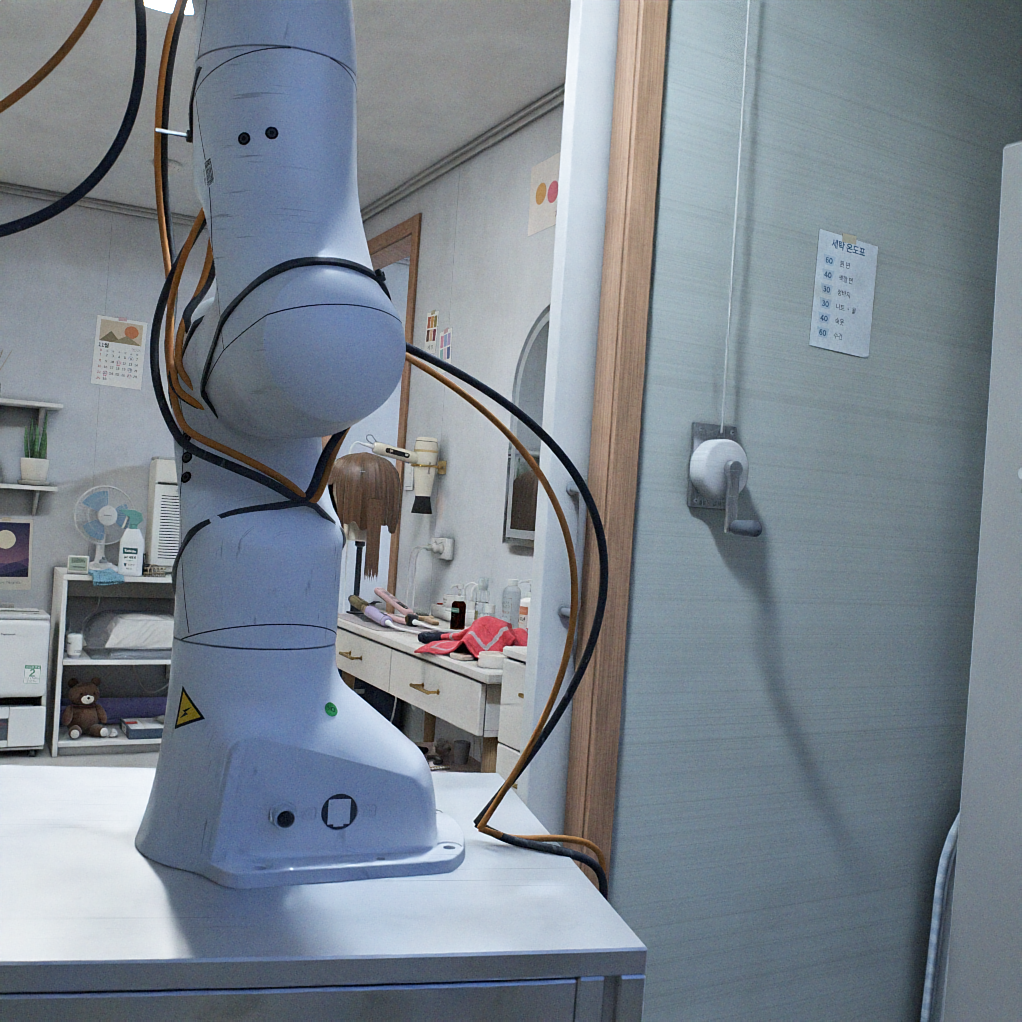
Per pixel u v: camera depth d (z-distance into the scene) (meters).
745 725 1.843
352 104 0.715
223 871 0.643
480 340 3.413
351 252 0.670
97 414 4.555
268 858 0.668
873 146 1.945
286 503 0.695
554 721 0.752
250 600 0.677
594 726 1.682
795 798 1.904
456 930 0.600
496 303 3.328
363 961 0.557
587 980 0.585
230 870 0.642
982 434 2.112
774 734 1.875
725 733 1.822
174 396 0.718
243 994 0.545
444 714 2.448
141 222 4.614
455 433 3.536
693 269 1.758
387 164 3.795
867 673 1.980
